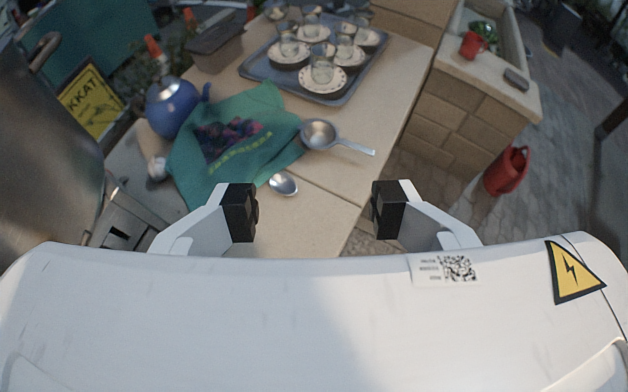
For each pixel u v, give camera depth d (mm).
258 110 539
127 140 518
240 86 581
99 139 923
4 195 100
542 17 2968
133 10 1461
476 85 795
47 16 789
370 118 539
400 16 750
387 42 640
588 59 2514
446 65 802
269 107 543
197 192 454
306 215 446
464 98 895
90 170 215
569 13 1828
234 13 1970
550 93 1759
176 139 464
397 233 92
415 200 84
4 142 94
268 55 629
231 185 93
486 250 52
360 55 609
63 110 183
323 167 486
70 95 858
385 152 502
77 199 191
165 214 441
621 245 1093
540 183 1310
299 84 576
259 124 497
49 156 150
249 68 601
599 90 2047
